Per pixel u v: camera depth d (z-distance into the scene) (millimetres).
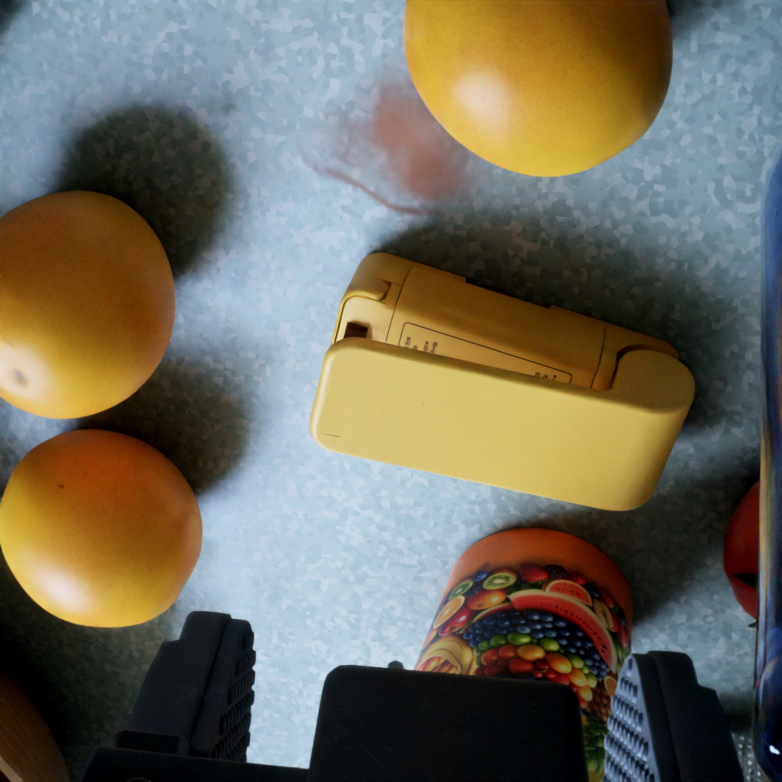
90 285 391
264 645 531
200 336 459
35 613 550
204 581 519
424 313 409
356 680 171
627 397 393
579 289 420
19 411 494
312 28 393
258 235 434
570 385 392
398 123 403
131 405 481
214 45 402
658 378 405
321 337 449
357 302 411
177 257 445
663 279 412
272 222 430
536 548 462
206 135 419
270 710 550
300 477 482
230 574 514
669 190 396
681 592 473
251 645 247
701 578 468
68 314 388
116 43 408
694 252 405
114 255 397
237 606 522
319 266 435
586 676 418
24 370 394
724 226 398
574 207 406
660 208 400
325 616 515
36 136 432
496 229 415
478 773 155
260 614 522
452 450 405
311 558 501
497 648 420
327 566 502
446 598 464
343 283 437
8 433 501
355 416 400
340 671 173
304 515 491
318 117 408
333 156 414
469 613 441
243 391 468
